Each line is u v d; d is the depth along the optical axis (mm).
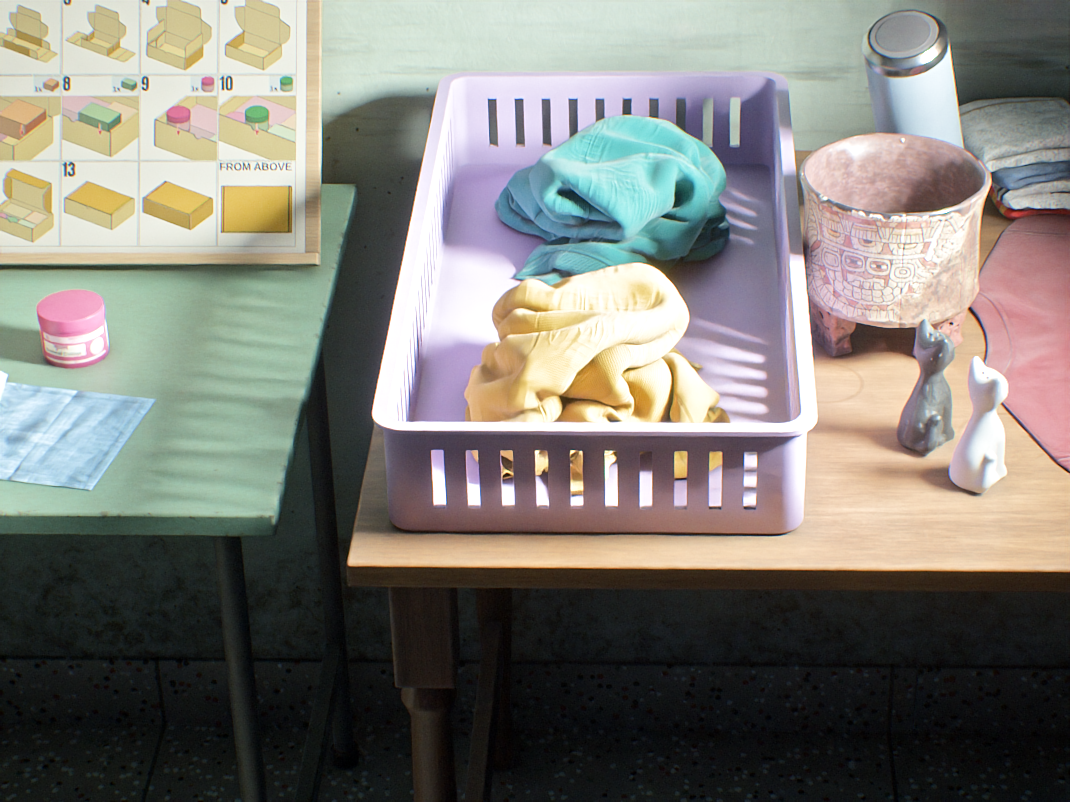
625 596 3016
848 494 2101
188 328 2453
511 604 2931
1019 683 3044
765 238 2488
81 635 3085
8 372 2387
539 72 2603
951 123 2385
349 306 2826
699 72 2594
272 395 2340
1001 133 2556
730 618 3025
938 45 2317
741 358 2287
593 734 3103
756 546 2038
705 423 2001
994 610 3000
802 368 2072
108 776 3055
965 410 2212
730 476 2021
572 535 2058
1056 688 3045
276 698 3109
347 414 2900
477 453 2142
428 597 2079
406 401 2156
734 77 2584
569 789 3014
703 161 2493
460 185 2606
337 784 3032
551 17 2634
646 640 3048
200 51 2552
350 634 3064
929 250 2201
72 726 3141
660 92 2596
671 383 2155
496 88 2602
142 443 2272
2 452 2263
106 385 2362
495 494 2041
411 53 2663
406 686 2128
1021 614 3002
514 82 2597
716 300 2382
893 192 2337
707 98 2674
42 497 2199
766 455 2010
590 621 3038
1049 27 2613
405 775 3044
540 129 2624
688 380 2146
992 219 2525
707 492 2030
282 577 3025
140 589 3044
